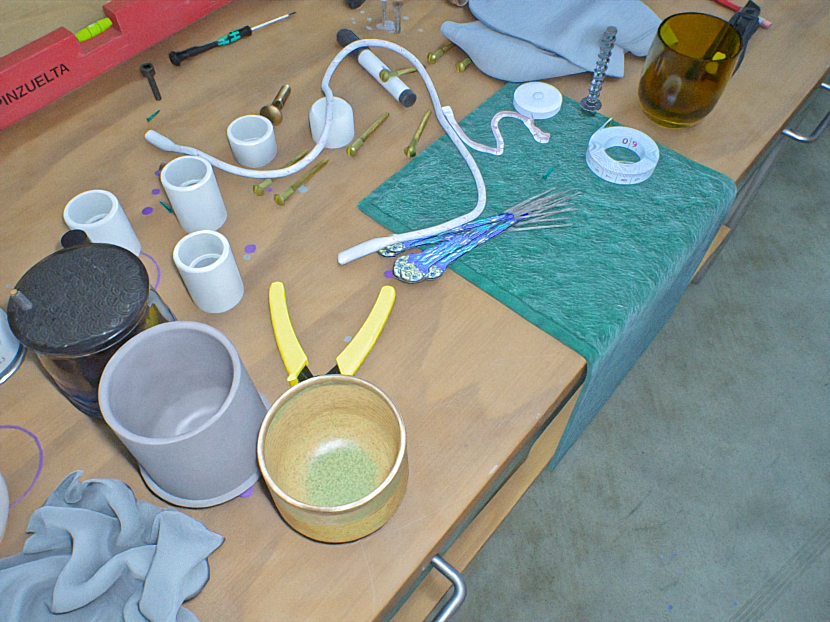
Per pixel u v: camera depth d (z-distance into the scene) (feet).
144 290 1.369
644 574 4.177
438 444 1.527
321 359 1.654
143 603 1.204
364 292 1.771
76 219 1.735
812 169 6.231
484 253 1.828
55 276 1.380
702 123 2.158
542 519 4.371
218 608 1.328
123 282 1.372
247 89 2.252
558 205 1.868
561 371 1.636
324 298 1.760
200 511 1.438
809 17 2.500
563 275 1.788
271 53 2.366
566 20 2.309
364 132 2.130
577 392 4.102
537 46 2.239
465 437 1.537
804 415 4.799
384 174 2.023
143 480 1.477
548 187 1.973
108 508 1.377
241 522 1.425
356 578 1.361
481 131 2.112
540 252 1.831
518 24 2.364
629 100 2.223
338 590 1.348
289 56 2.356
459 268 1.799
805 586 4.138
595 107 2.125
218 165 1.955
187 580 1.214
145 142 2.101
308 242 1.869
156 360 1.341
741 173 2.034
